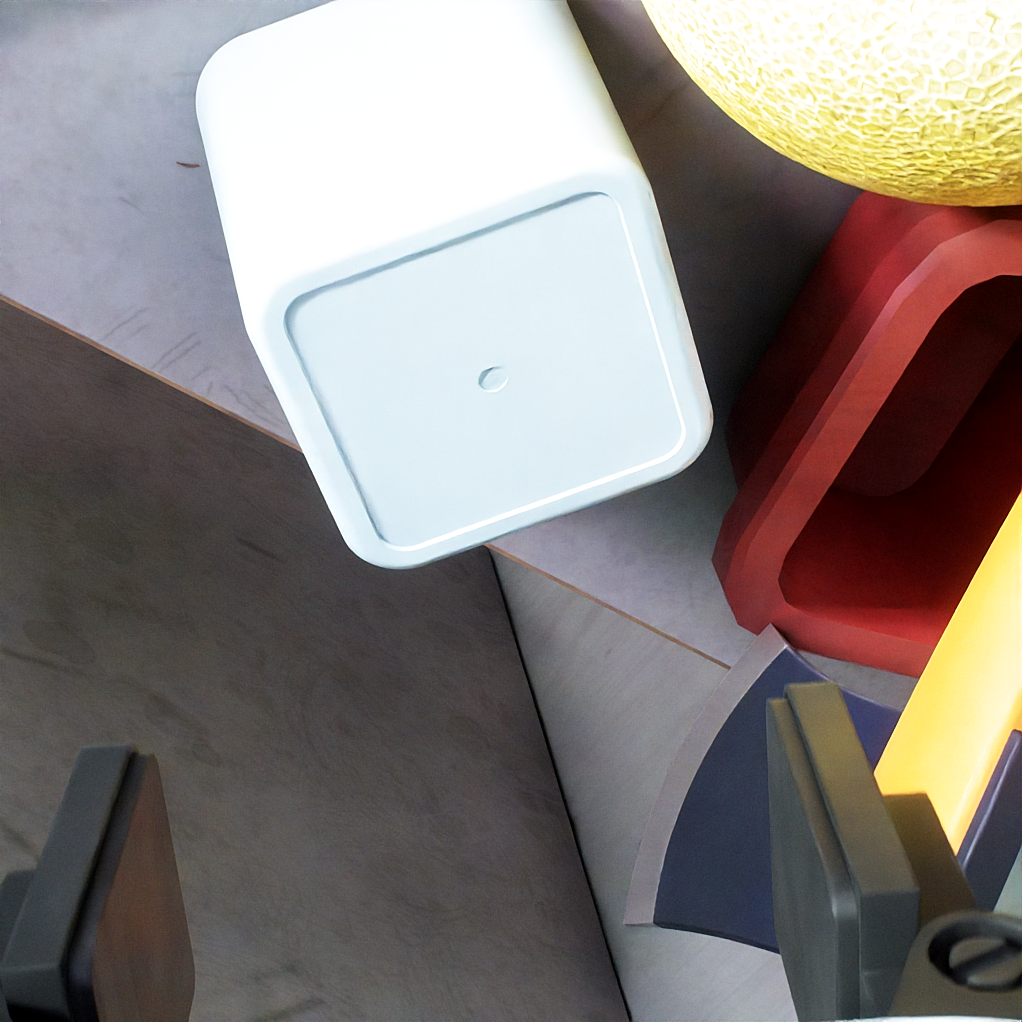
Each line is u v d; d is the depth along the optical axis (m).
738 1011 0.687
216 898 0.621
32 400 0.777
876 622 0.485
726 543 0.464
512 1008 0.683
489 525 0.396
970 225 0.416
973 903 0.165
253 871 0.644
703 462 0.528
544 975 0.712
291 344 0.360
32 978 0.155
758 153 0.470
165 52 0.424
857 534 0.515
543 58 0.380
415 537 0.395
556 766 0.839
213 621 0.743
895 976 0.156
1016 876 0.613
